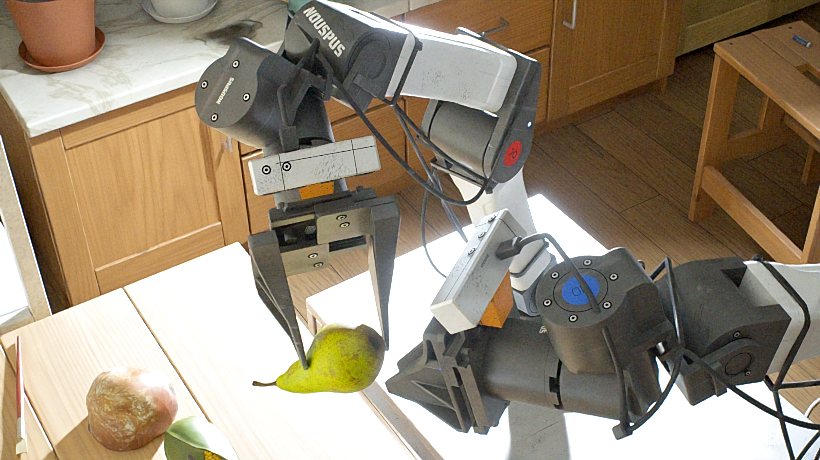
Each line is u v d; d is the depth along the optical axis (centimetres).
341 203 88.5
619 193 282.8
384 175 272.0
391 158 270.2
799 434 134.7
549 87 285.5
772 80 235.6
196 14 237.5
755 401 76.3
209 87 89.3
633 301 73.7
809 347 81.9
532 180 287.1
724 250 266.8
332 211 88.0
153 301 148.8
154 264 249.8
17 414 134.1
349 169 85.0
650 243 269.0
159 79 223.3
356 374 91.5
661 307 75.0
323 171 84.7
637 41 294.1
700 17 312.8
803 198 280.1
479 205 122.7
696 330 77.6
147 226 244.2
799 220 274.1
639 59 298.3
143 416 129.1
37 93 220.7
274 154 84.8
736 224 273.5
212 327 145.1
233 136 89.8
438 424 137.0
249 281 151.2
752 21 324.5
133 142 231.0
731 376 78.5
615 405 77.7
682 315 78.8
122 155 231.3
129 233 242.7
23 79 224.4
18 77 224.9
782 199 280.0
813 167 280.9
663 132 301.0
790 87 233.6
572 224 163.3
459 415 85.2
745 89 315.0
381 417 231.9
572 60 285.2
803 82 234.9
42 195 226.3
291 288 260.0
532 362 80.1
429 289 154.1
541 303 74.3
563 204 280.1
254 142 90.9
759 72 237.8
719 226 273.0
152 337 144.1
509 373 80.9
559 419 137.2
